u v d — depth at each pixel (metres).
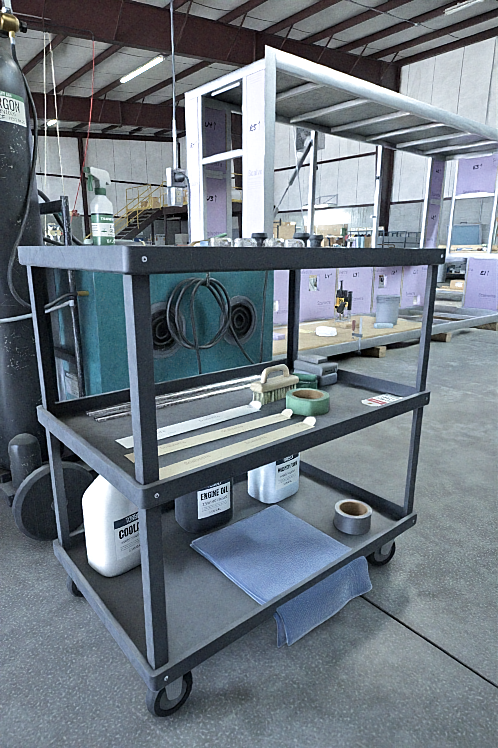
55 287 1.687
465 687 0.984
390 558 1.359
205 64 14.320
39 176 21.964
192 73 14.858
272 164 2.900
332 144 18.234
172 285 1.655
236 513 1.394
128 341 0.698
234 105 3.657
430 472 1.935
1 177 1.341
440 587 1.276
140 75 15.212
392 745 0.869
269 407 1.213
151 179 25.444
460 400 2.863
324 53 13.447
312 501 1.463
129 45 10.019
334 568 1.118
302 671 1.020
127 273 0.645
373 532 1.304
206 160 3.351
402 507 1.367
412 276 5.701
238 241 0.837
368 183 17.294
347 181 17.984
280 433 1.036
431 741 0.876
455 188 5.615
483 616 1.175
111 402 1.217
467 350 4.290
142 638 0.946
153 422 0.728
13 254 1.346
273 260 0.799
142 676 0.852
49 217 16.369
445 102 14.748
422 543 1.467
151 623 0.812
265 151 2.846
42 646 1.081
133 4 9.895
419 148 5.226
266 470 1.416
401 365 3.723
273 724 0.906
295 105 3.684
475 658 1.054
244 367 1.484
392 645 1.088
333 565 1.113
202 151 3.382
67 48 12.517
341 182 18.194
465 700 0.956
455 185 5.612
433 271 1.153
